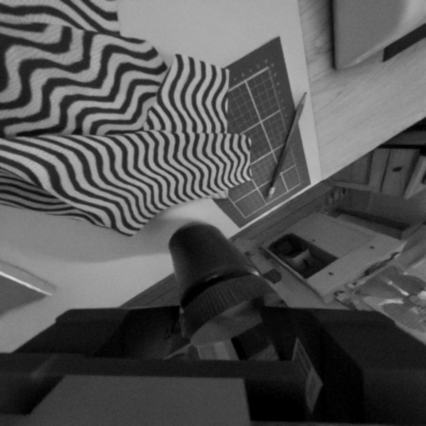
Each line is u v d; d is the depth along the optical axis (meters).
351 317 0.051
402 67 0.227
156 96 0.125
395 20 0.132
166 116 0.135
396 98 0.257
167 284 1.436
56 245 0.173
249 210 0.254
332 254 1.237
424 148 0.475
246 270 0.131
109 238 0.192
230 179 0.201
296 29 0.144
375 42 0.148
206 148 0.160
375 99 0.242
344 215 1.896
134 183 0.147
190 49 0.125
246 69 0.145
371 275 1.215
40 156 0.091
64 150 0.099
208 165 0.177
